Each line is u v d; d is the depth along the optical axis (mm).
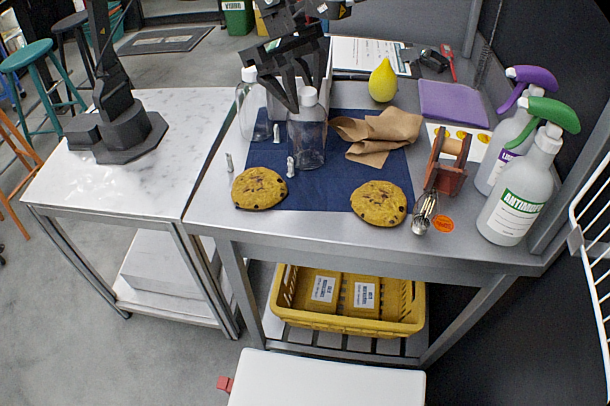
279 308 878
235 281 676
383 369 717
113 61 659
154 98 941
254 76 533
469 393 643
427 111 669
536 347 435
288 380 707
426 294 1074
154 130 823
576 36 369
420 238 484
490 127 658
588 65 349
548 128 335
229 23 2793
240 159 596
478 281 574
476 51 814
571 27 379
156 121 848
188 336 1198
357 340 987
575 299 361
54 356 1102
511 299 563
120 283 1167
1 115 1187
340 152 601
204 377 1101
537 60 506
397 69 797
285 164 582
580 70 371
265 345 985
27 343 1122
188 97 931
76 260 909
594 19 318
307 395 684
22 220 1560
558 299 405
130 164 758
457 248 471
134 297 1133
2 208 1623
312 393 687
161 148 789
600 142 293
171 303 1122
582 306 341
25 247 1444
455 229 493
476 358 660
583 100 371
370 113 676
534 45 511
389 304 1053
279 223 506
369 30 959
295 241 497
